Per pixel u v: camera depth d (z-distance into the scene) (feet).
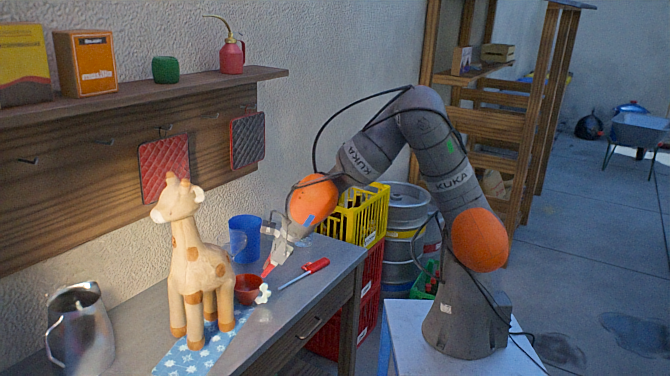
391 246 9.155
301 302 5.159
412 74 10.910
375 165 4.272
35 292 4.178
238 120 5.714
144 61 4.626
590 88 24.177
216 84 4.754
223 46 5.145
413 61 10.787
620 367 8.543
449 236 4.544
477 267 4.389
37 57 3.389
